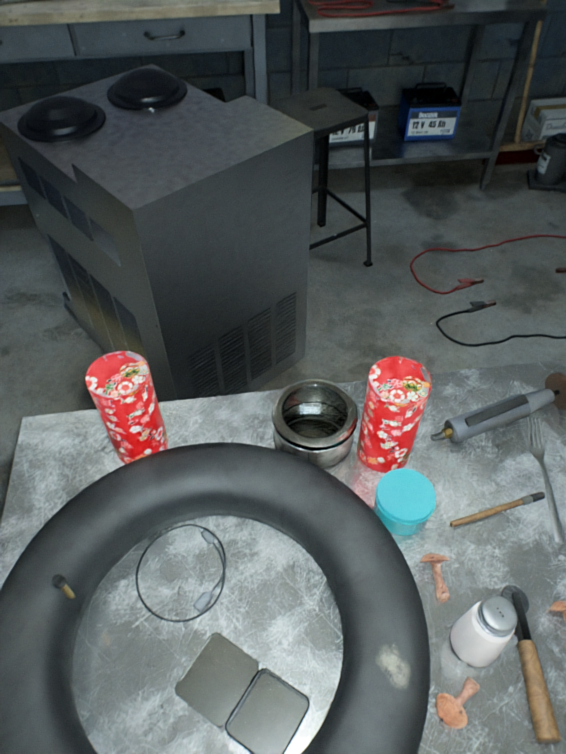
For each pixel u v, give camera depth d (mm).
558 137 2665
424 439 862
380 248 2516
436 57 2822
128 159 1320
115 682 647
